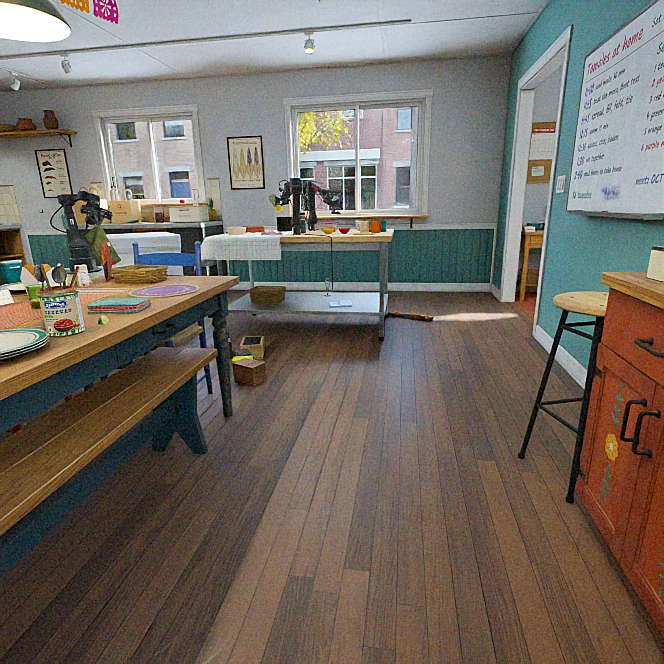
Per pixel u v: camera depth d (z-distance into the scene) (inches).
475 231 209.00
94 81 212.73
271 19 146.56
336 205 153.18
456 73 192.13
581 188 107.90
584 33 109.78
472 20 151.16
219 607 49.20
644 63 80.51
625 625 46.04
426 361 123.60
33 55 173.08
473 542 57.70
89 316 58.67
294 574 53.35
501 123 194.80
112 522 62.93
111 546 58.45
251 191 221.17
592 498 56.02
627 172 85.69
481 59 189.15
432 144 201.69
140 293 72.54
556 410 93.20
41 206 242.14
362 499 66.59
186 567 54.76
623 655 43.03
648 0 80.67
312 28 154.84
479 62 189.58
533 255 208.24
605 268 95.16
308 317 174.84
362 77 198.52
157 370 71.74
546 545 56.92
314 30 154.79
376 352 132.01
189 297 69.55
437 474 72.27
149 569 54.59
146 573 54.00
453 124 197.97
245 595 50.63
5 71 194.44
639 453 43.23
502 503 65.00
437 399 99.68
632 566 46.01
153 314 59.34
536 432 84.58
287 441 83.43
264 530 60.70
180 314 71.31
